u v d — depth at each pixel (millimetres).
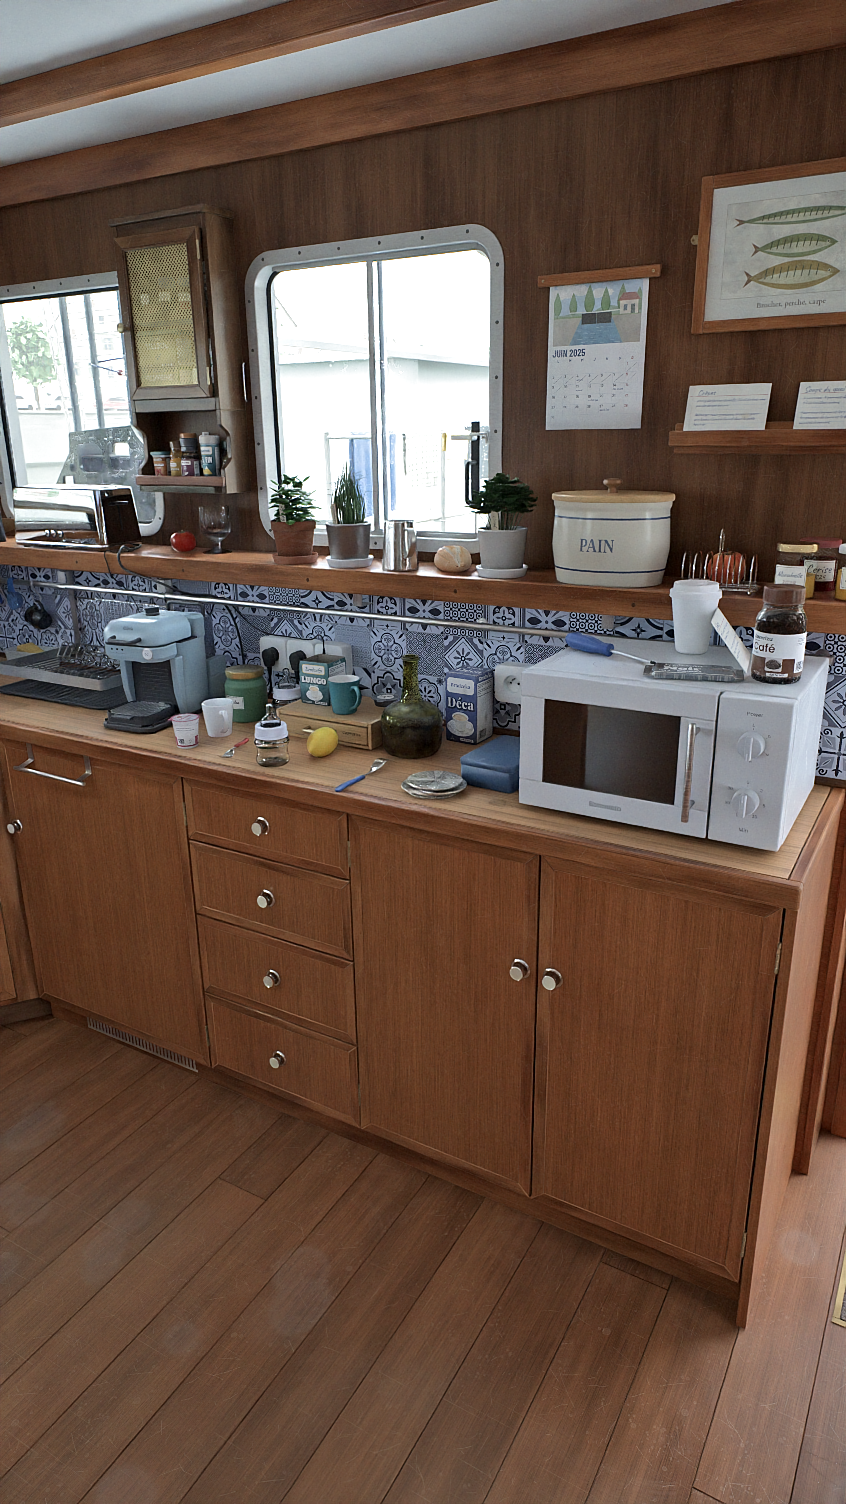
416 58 1907
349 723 2063
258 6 1662
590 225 1915
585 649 1756
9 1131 2250
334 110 2096
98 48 1832
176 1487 1484
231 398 2412
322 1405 1606
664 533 1871
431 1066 1938
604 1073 1726
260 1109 2309
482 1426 1568
